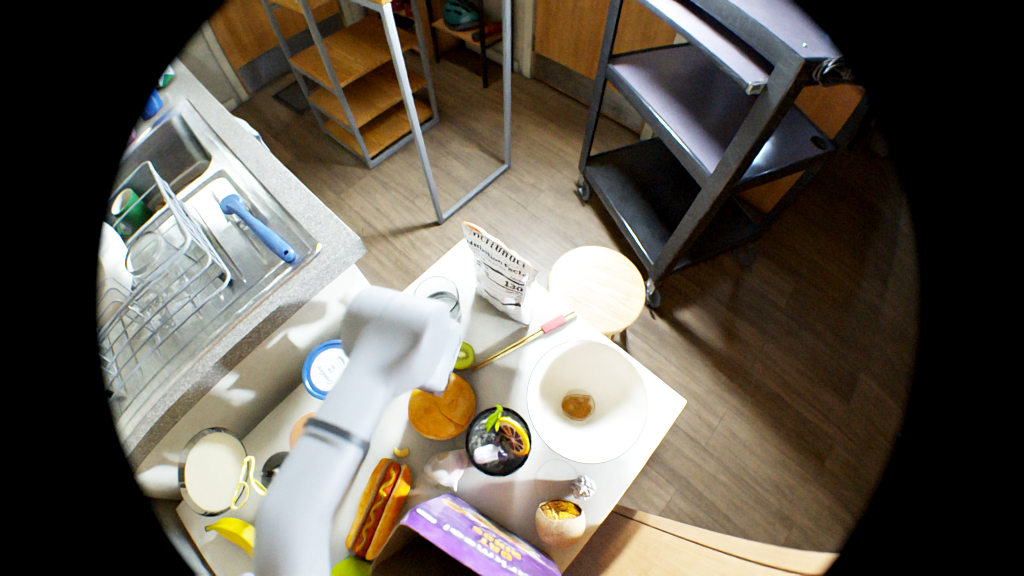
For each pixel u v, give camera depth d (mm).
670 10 810
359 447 215
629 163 1610
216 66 1882
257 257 567
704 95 1109
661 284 1420
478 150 1912
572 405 621
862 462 1219
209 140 690
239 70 2017
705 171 952
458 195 1779
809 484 1202
